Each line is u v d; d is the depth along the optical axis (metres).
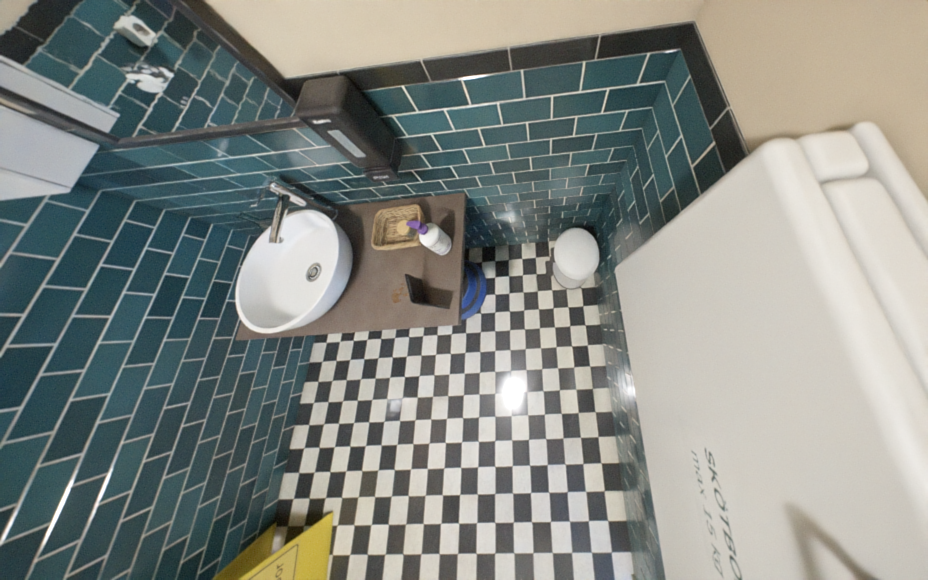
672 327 0.420
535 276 1.575
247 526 1.167
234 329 1.167
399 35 0.462
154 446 0.911
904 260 0.183
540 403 1.343
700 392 0.354
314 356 1.532
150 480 0.897
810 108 0.284
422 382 1.429
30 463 0.694
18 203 0.701
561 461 1.251
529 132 0.707
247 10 0.414
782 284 0.222
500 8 0.433
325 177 0.842
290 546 1.092
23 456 0.685
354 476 1.308
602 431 1.277
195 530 1.000
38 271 0.722
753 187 0.245
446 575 1.149
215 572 1.050
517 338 1.462
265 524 1.239
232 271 1.174
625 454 1.102
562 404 1.332
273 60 0.489
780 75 0.316
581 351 1.409
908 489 0.151
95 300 0.811
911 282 0.178
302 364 1.478
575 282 1.291
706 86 0.441
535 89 0.579
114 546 0.816
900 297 0.176
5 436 0.665
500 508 1.212
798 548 0.223
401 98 0.580
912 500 0.150
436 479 1.273
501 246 1.662
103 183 0.799
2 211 0.679
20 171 0.547
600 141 0.761
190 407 1.008
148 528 0.886
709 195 0.309
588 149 0.793
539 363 1.408
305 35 0.453
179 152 0.694
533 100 0.607
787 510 0.231
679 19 0.467
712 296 0.315
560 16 0.450
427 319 0.835
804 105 0.290
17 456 0.678
